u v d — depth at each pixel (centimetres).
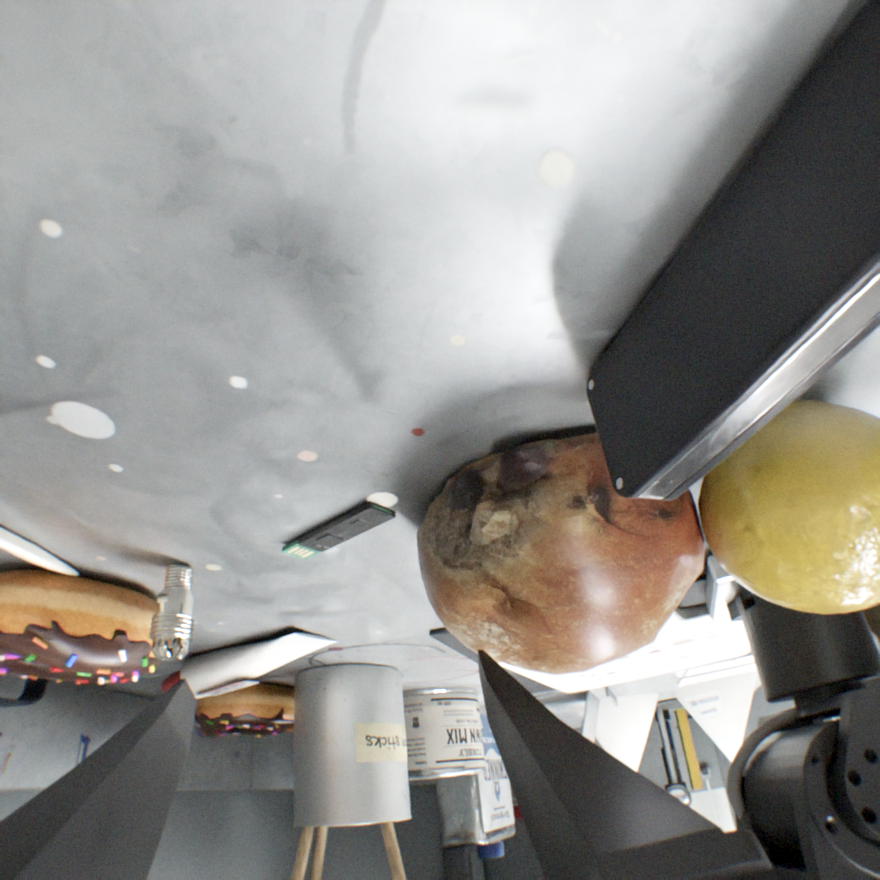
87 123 8.3
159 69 7.8
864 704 21.8
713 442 11.0
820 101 8.1
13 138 8.3
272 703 43.9
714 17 7.8
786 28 8.0
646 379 12.3
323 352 13.6
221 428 15.7
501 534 16.0
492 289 12.4
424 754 49.5
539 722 11.7
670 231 11.4
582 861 8.6
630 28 7.9
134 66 7.7
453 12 7.6
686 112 9.1
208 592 26.6
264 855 59.7
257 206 10.1
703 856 7.8
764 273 9.2
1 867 8.4
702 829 8.1
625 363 13.2
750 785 24.3
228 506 19.5
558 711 83.2
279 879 60.5
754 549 14.7
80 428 14.9
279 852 62.1
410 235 11.0
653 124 9.3
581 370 15.1
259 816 61.3
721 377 10.1
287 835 64.4
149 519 19.9
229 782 55.4
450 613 18.3
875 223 7.2
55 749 39.7
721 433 10.8
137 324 12.1
